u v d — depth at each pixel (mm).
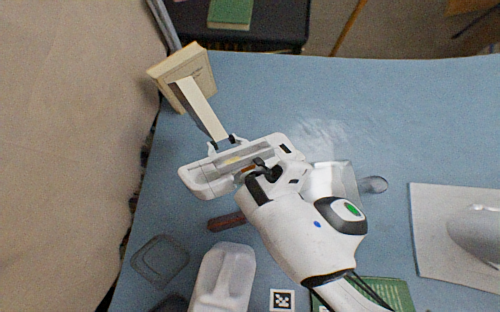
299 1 1026
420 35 1980
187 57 641
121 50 623
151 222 754
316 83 883
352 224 349
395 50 1952
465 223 694
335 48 1194
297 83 884
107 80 578
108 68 573
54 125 453
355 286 678
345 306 376
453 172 787
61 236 491
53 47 442
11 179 396
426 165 794
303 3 1023
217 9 976
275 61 911
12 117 386
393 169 792
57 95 461
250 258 560
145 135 822
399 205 760
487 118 836
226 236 739
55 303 517
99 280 629
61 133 468
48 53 436
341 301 381
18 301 455
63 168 473
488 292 702
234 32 989
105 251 665
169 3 1030
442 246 714
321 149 813
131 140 749
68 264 539
